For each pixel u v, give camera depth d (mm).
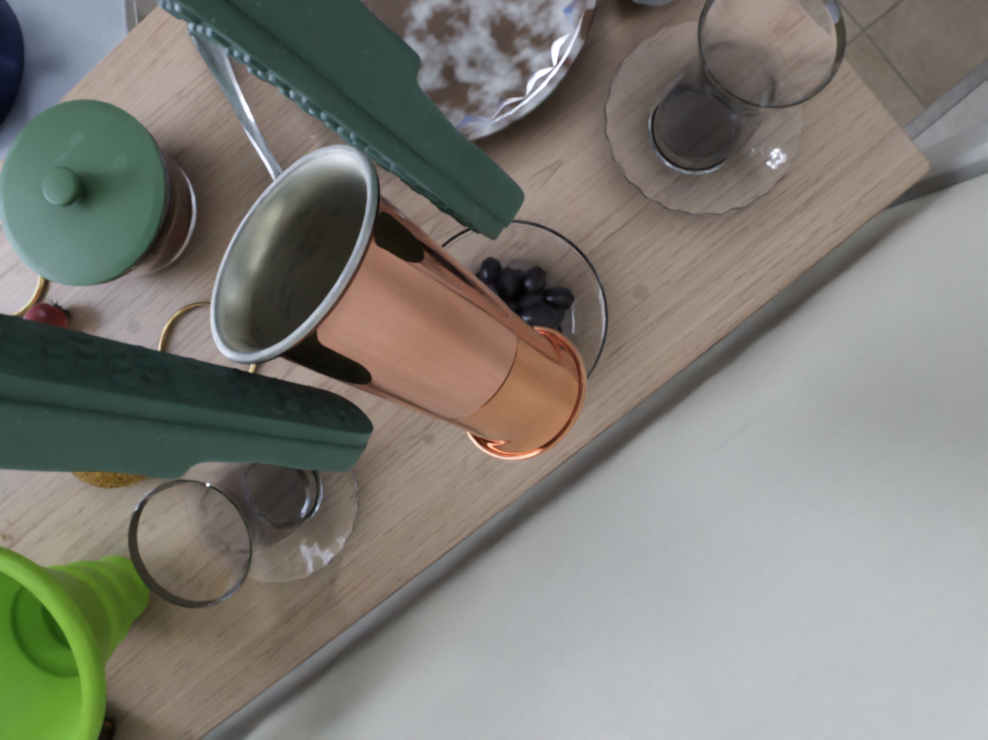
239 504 232
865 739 87
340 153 97
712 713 114
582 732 138
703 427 262
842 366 212
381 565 324
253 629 332
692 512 198
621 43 298
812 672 106
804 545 140
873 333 216
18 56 426
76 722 263
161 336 323
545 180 305
